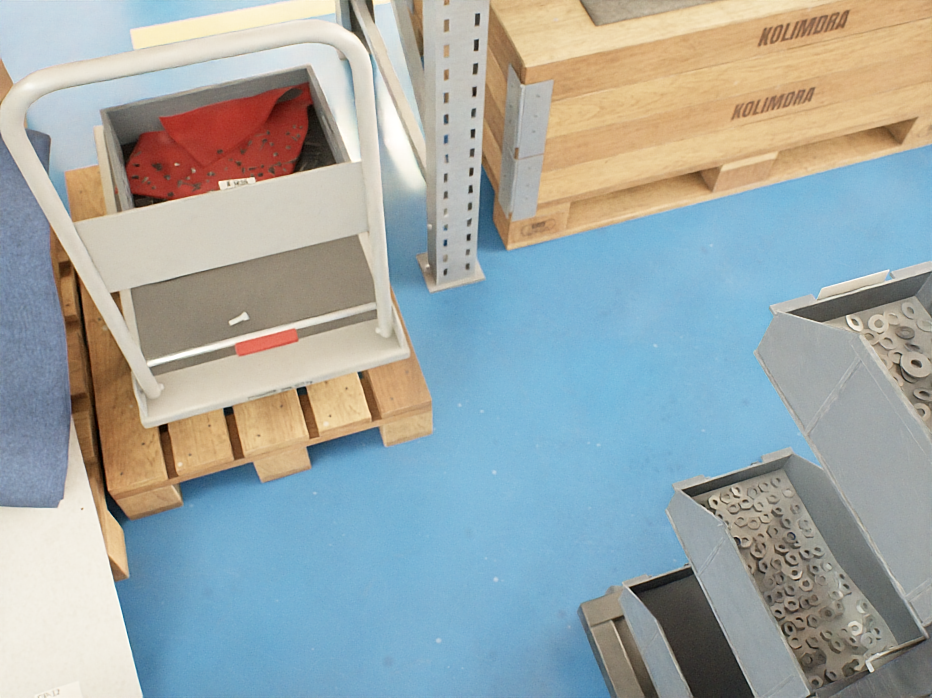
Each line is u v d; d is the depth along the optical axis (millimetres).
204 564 1682
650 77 1782
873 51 1943
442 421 1857
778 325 694
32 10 2514
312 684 1572
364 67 1098
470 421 1858
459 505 1758
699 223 2163
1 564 1511
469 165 1743
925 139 2298
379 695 1566
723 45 1776
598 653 1427
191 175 1690
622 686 1392
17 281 1498
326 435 1698
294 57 2442
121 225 1192
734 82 1876
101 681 1519
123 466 1628
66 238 1167
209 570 1676
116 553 1611
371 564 1690
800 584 940
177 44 1006
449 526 1735
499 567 1694
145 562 1681
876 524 638
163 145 1719
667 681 1176
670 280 2069
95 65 986
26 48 2430
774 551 968
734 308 2031
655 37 1698
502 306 2017
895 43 1945
